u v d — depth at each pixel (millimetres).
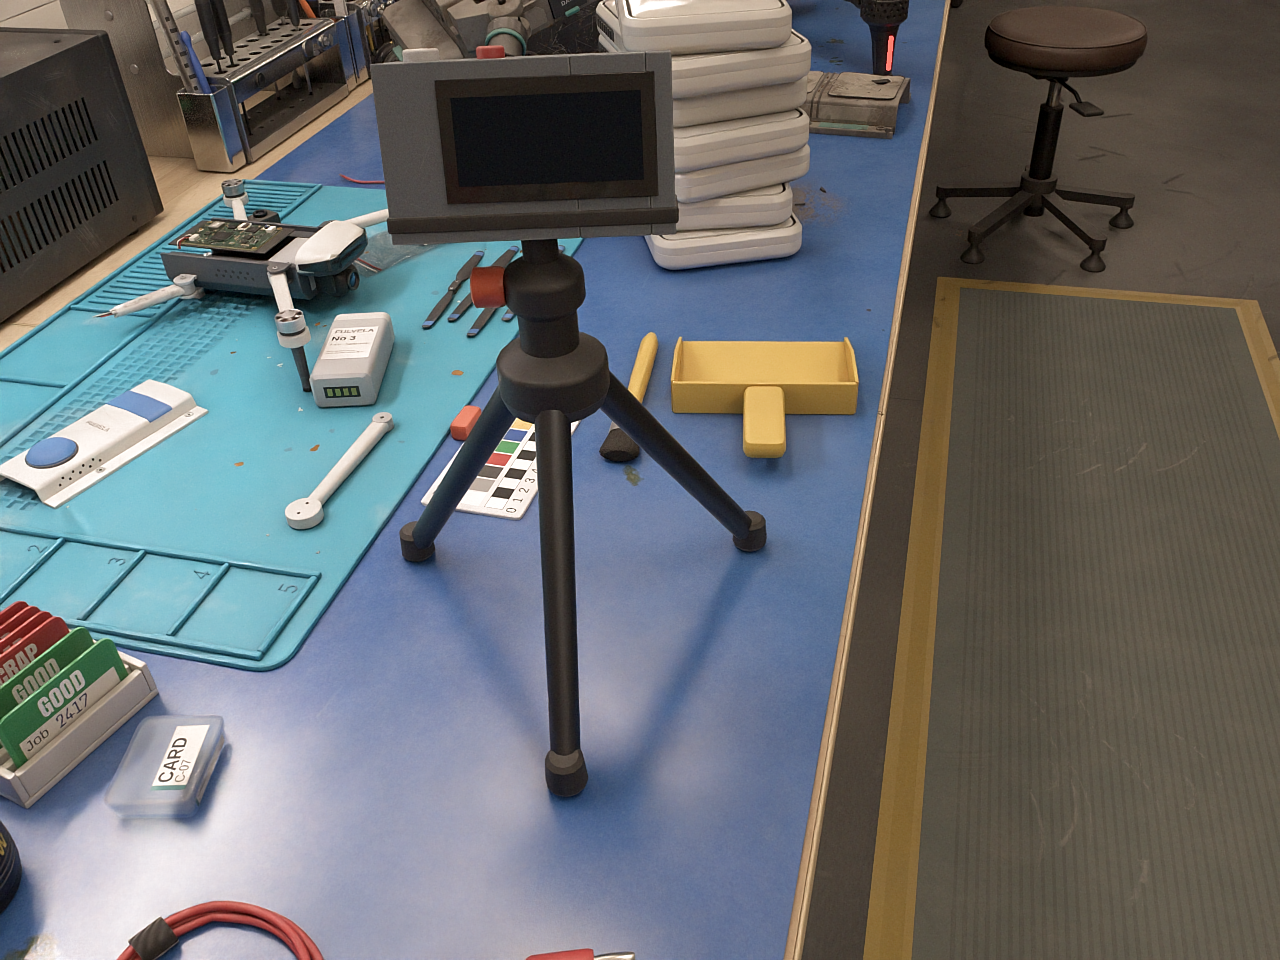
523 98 382
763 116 793
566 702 446
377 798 457
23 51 830
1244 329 2209
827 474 621
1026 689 1482
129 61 1025
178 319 800
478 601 550
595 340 456
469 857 432
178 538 595
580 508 606
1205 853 1273
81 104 852
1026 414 2003
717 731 477
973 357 2169
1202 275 2407
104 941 410
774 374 706
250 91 1040
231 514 610
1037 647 1542
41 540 599
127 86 1042
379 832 443
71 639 483
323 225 816
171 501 622
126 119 901
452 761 470
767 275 821
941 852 1289
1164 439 1923
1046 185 2516
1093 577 1651
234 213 893
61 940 411
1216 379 2068
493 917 411
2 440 675
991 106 3325
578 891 418
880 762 1400
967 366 2143
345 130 1119
